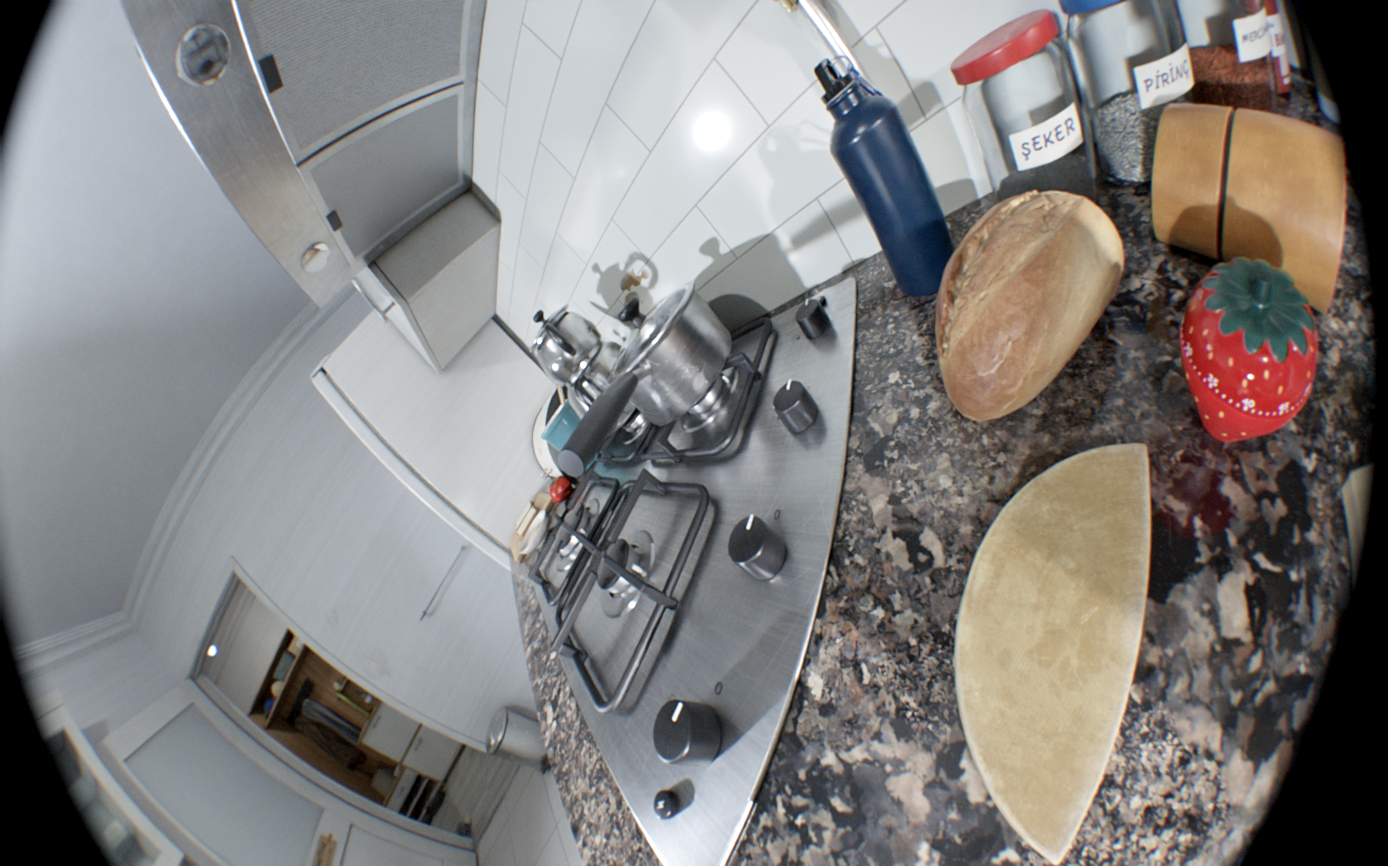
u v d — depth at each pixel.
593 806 0.127
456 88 0.347
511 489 0.983
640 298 0.603
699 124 0.316
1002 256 0.093
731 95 0.275
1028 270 0.079
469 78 0.358
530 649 0.348
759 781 0.092
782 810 0.077
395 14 0.172
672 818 0.096
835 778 0.076
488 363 1.026
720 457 0.316
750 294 0.465
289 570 0.708
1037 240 0.076
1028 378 0.085
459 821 0.931
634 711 0.170
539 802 0.859
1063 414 0.083
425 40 0.235
